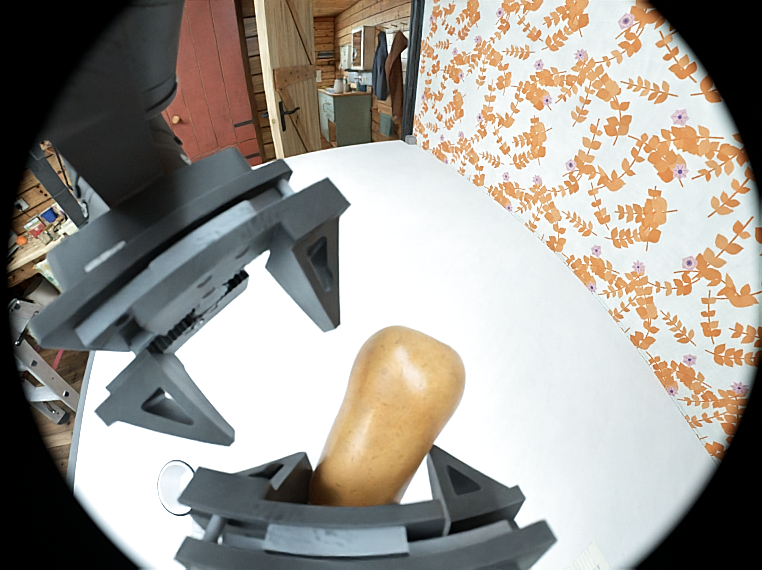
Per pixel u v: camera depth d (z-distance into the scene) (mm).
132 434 217
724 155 136
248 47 971
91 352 286
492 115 574
